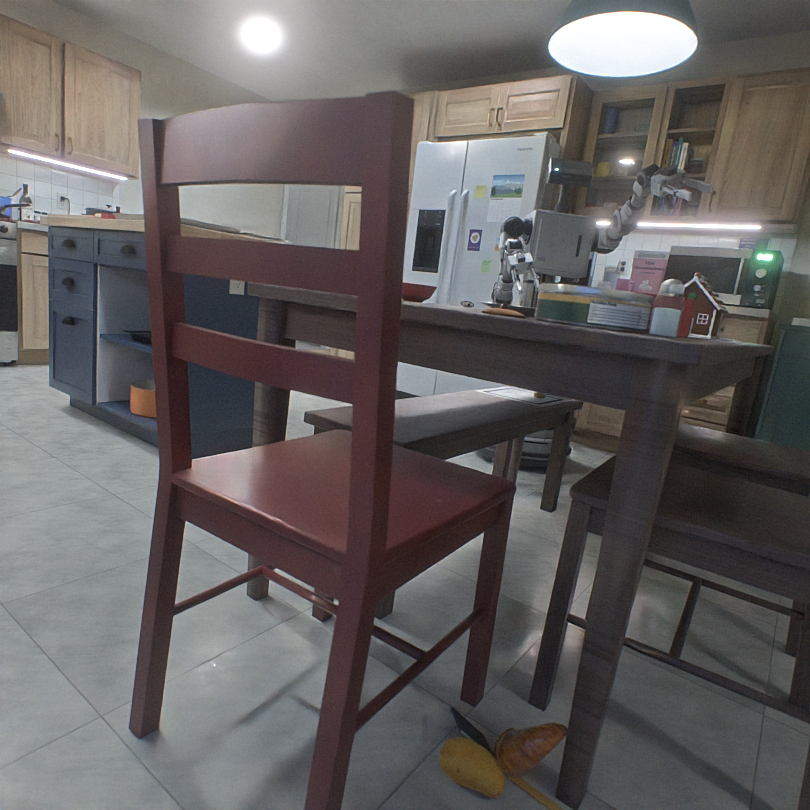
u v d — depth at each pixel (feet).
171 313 2.572
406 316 3.092
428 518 2.586
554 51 4.880
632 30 4.908
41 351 12.160
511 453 7.964
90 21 13.054
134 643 3.682
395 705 3.423
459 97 11.810
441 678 3.720
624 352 2.407
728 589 4.060
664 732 3.483
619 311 2.795
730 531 2.921
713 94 10.398
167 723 3.073
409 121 1.742
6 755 2.758
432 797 2.824
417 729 3.256
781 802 3.065
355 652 2.159
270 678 3.519
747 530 2.969
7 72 11.187
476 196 11.076
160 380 2.662
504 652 4.087
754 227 9.793
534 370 2.803
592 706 2.732
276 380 2.181
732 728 3.596
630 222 7.326
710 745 3.423
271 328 3.884
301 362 2.113
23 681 3.241
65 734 2.921
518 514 6.875
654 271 10.257
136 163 13.547
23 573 4.313
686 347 2.259
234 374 2.304
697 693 3.900
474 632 3.426
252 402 7.975
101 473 6.499
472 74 13.482
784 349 9.264
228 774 2.808
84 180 13.652
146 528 5.295
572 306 2.846
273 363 2.178
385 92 1.668
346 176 1.817
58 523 5.175
